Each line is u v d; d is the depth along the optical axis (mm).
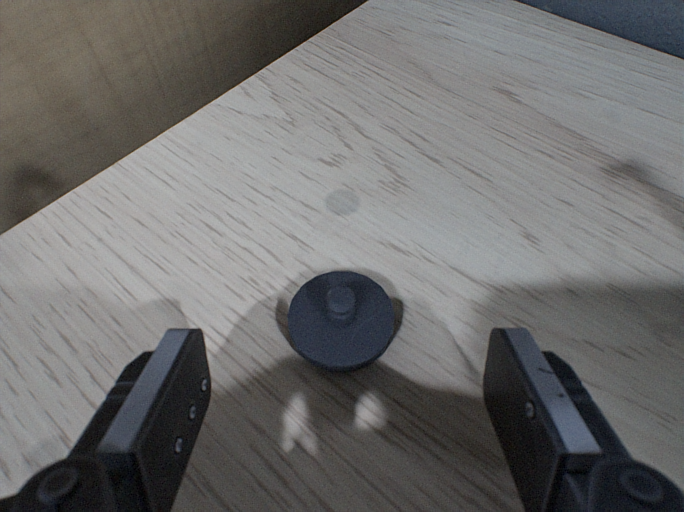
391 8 235
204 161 177
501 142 180
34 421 123
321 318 131
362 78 204
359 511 110
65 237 157
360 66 209
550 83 200
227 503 112
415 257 151
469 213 160
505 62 208
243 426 122
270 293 144
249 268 149
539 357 96
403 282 145
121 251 154
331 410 123
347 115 190
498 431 105
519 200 163
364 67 208
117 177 172
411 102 194
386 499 112
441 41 218
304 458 117
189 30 202
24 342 136
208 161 177
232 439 120
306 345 126
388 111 191
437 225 158
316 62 211
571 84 199
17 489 114
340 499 112
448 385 127
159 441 85
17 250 154
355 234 156
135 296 144
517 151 177
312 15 254
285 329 137
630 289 143
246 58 234
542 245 152
